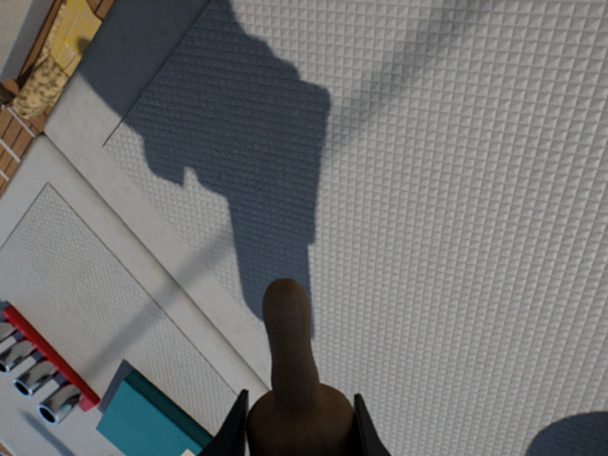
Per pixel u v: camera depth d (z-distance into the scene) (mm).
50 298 467
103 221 384
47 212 407
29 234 433
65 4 1557
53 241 423
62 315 472
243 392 217
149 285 396
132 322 428
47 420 501
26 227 430
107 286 419
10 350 492
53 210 402
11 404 619
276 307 190
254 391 400
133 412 468
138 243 385
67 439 596
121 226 382
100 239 396
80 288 438
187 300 390
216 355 400
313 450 191
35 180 397
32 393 489
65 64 1675
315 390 202
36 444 643
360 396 216
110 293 422
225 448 186
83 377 510
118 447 514
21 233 438
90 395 510
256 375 399
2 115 2368
